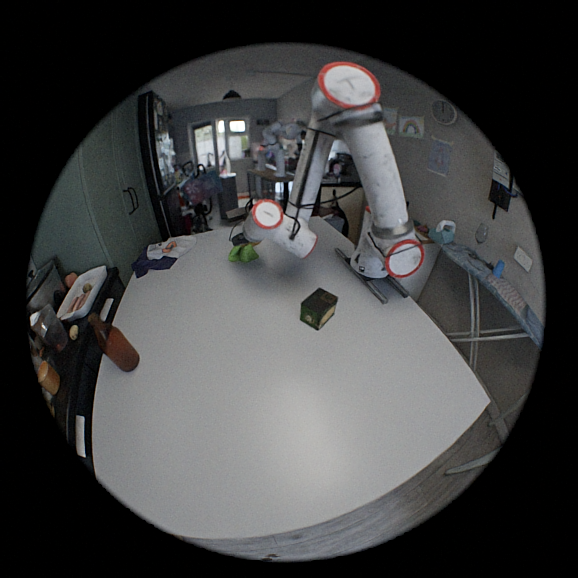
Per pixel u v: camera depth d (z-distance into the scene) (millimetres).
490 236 841
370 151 312
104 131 452
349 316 567
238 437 335
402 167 1385
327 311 517
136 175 995
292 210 554
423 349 471
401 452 292
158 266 773
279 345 498
